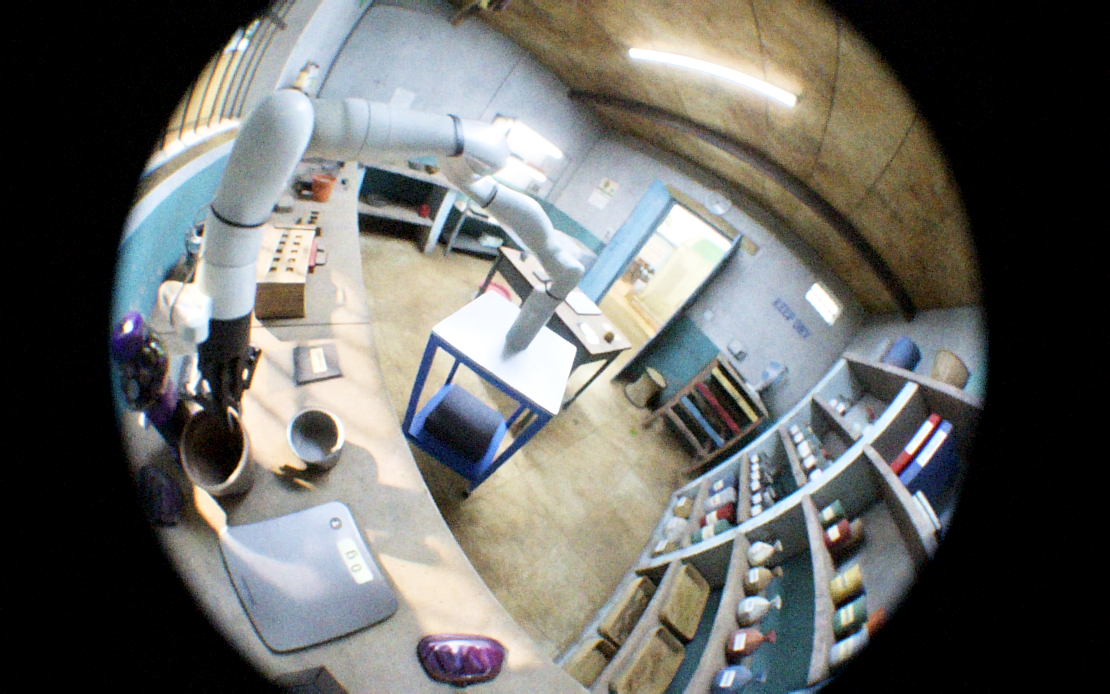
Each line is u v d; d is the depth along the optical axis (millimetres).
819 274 1586
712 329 2420
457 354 679
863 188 517
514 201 449
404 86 1371
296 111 73
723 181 2126
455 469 980
